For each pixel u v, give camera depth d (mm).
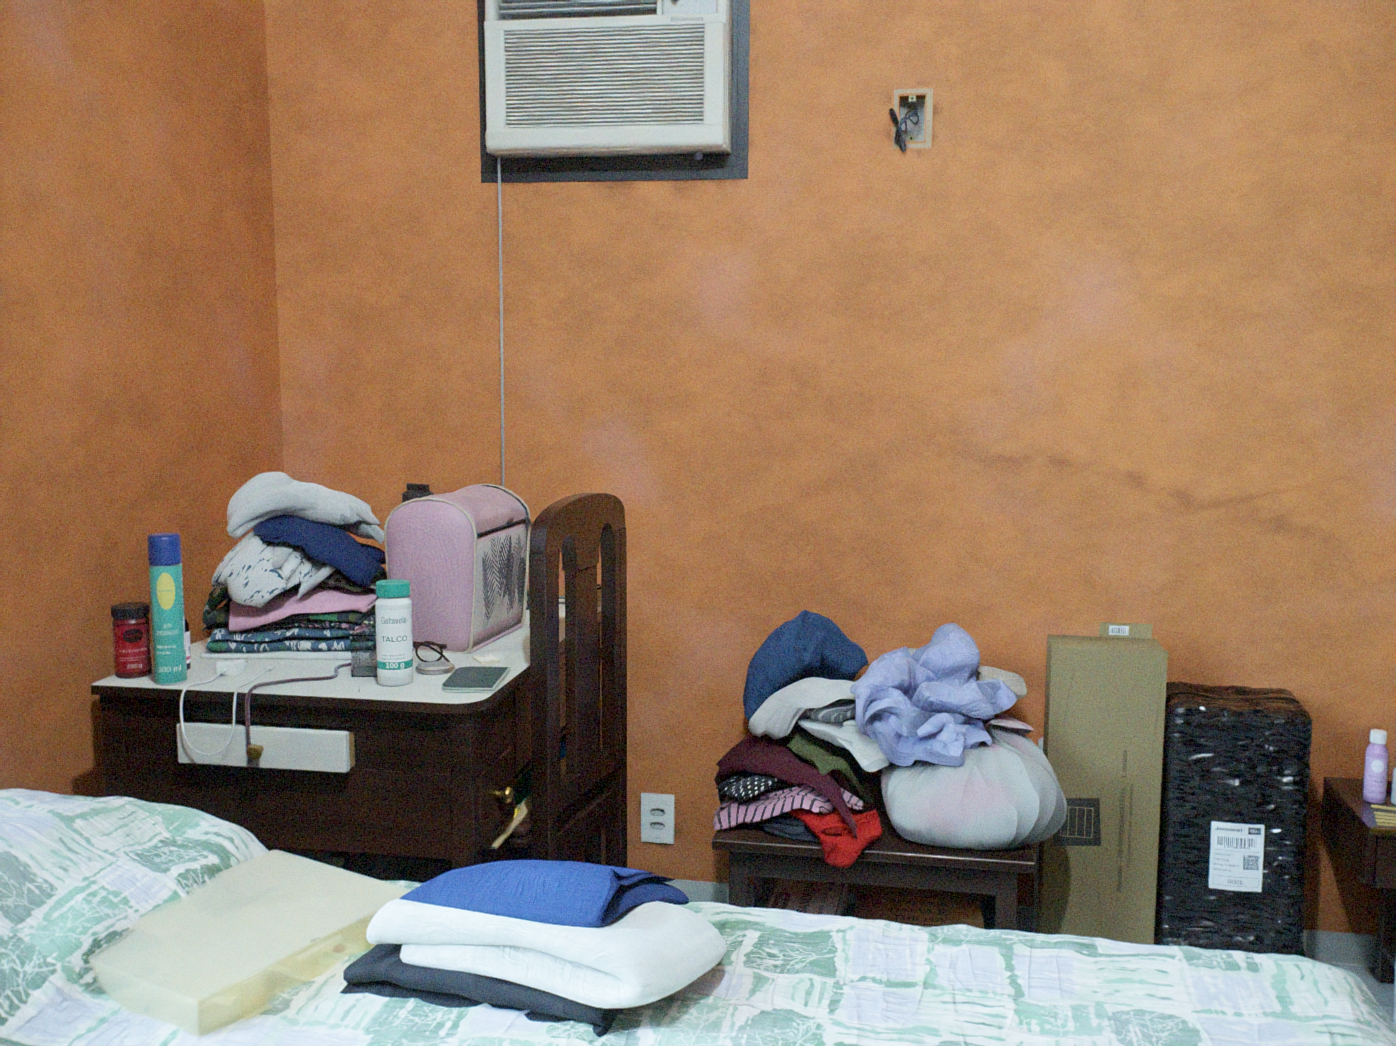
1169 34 2748
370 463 3178
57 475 2403
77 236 2441
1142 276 2818
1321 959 2933
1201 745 2695
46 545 2380
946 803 2540
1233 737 2679
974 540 2952
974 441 2924
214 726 2252
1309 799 2900
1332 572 2830
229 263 2953
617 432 3062
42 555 2370
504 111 2929
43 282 2354
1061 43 2786
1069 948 1425
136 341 2624
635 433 3055
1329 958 2929
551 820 2428
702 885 3163
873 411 2954
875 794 2868
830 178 2904
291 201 3126
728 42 2863
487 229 3053
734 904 2643
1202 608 2886
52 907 1389
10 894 1370
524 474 3115
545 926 1297
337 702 2209
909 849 2557
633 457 3063
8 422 2276
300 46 3073
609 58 2877
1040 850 2883
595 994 1266
